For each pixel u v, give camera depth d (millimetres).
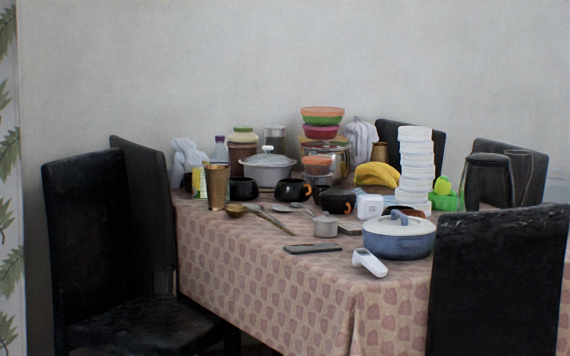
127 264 4136
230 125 4662
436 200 4094
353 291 3215
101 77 4397
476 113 5181
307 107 4710
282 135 4585
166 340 3739
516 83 5252
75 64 4345
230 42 4607
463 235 3240
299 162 4826
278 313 3577
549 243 3367
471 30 5101
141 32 4439
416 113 5042
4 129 3636
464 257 3262
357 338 3206
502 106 5238
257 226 3848
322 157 4383
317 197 4135
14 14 3604
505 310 3362
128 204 4138
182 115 4565
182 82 4544
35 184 4349
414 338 3326
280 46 4706
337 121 4627
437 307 3275
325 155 4431
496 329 3366
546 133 5372
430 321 3292
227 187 4059
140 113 4487
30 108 4296
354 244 3646
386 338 3286
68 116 4364
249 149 4518
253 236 3724
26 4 4230
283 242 3655
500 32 5171
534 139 5346
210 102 4609
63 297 3852
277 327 3589
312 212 4016
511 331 3390
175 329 3840
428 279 3313
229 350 4031
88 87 4381
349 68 4862
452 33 5060
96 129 4420
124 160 4129
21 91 4160
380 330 3274
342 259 3478
